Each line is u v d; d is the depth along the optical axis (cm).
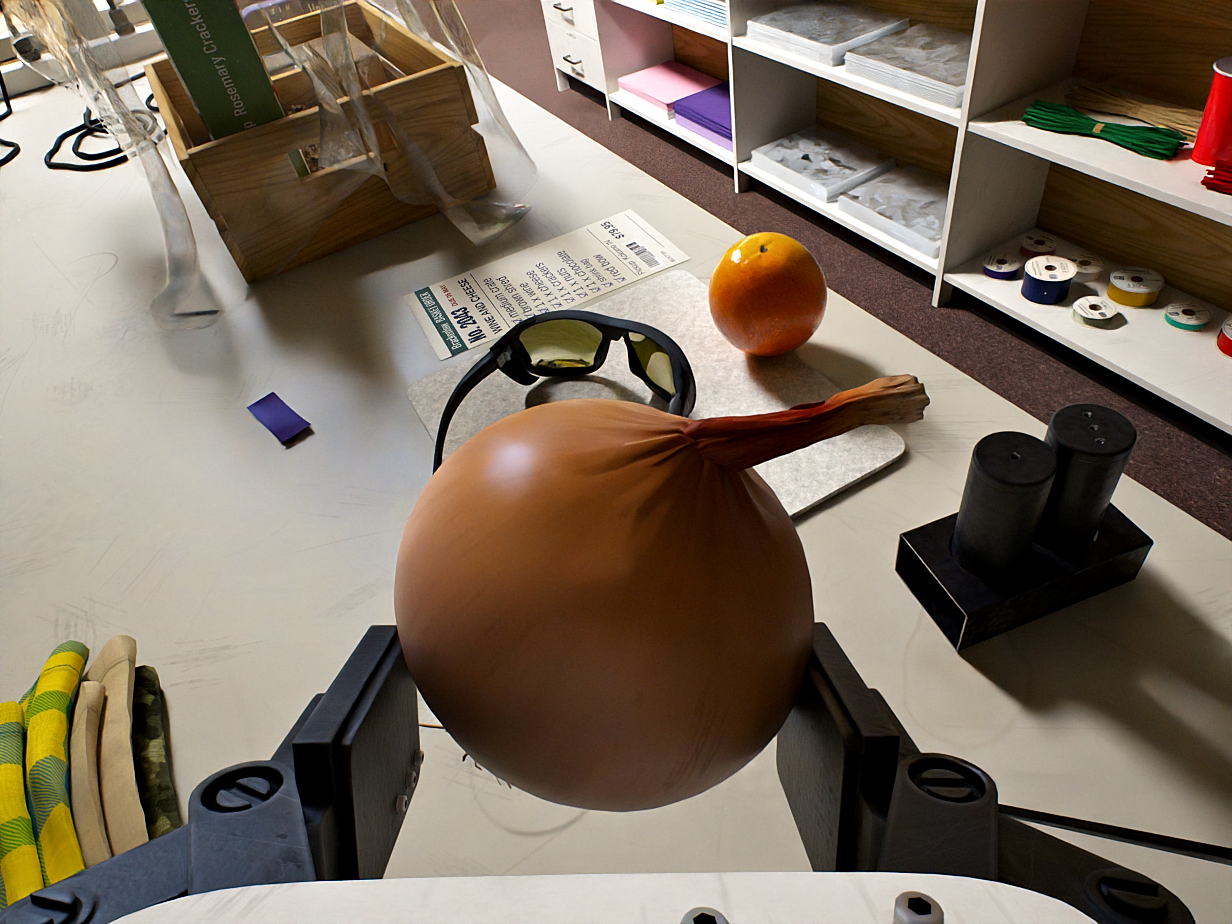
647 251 65.4
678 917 6.9
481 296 64.2
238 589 45.7
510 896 7.2
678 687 10.9
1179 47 153.4
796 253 47.7
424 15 461.2
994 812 9.5
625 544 11.1
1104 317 168.4
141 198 89.6
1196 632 35.5
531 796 34.6
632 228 68.4
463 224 73.6
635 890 7.3
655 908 7.0
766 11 223.7
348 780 10.7
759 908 7.0
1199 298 172.0
